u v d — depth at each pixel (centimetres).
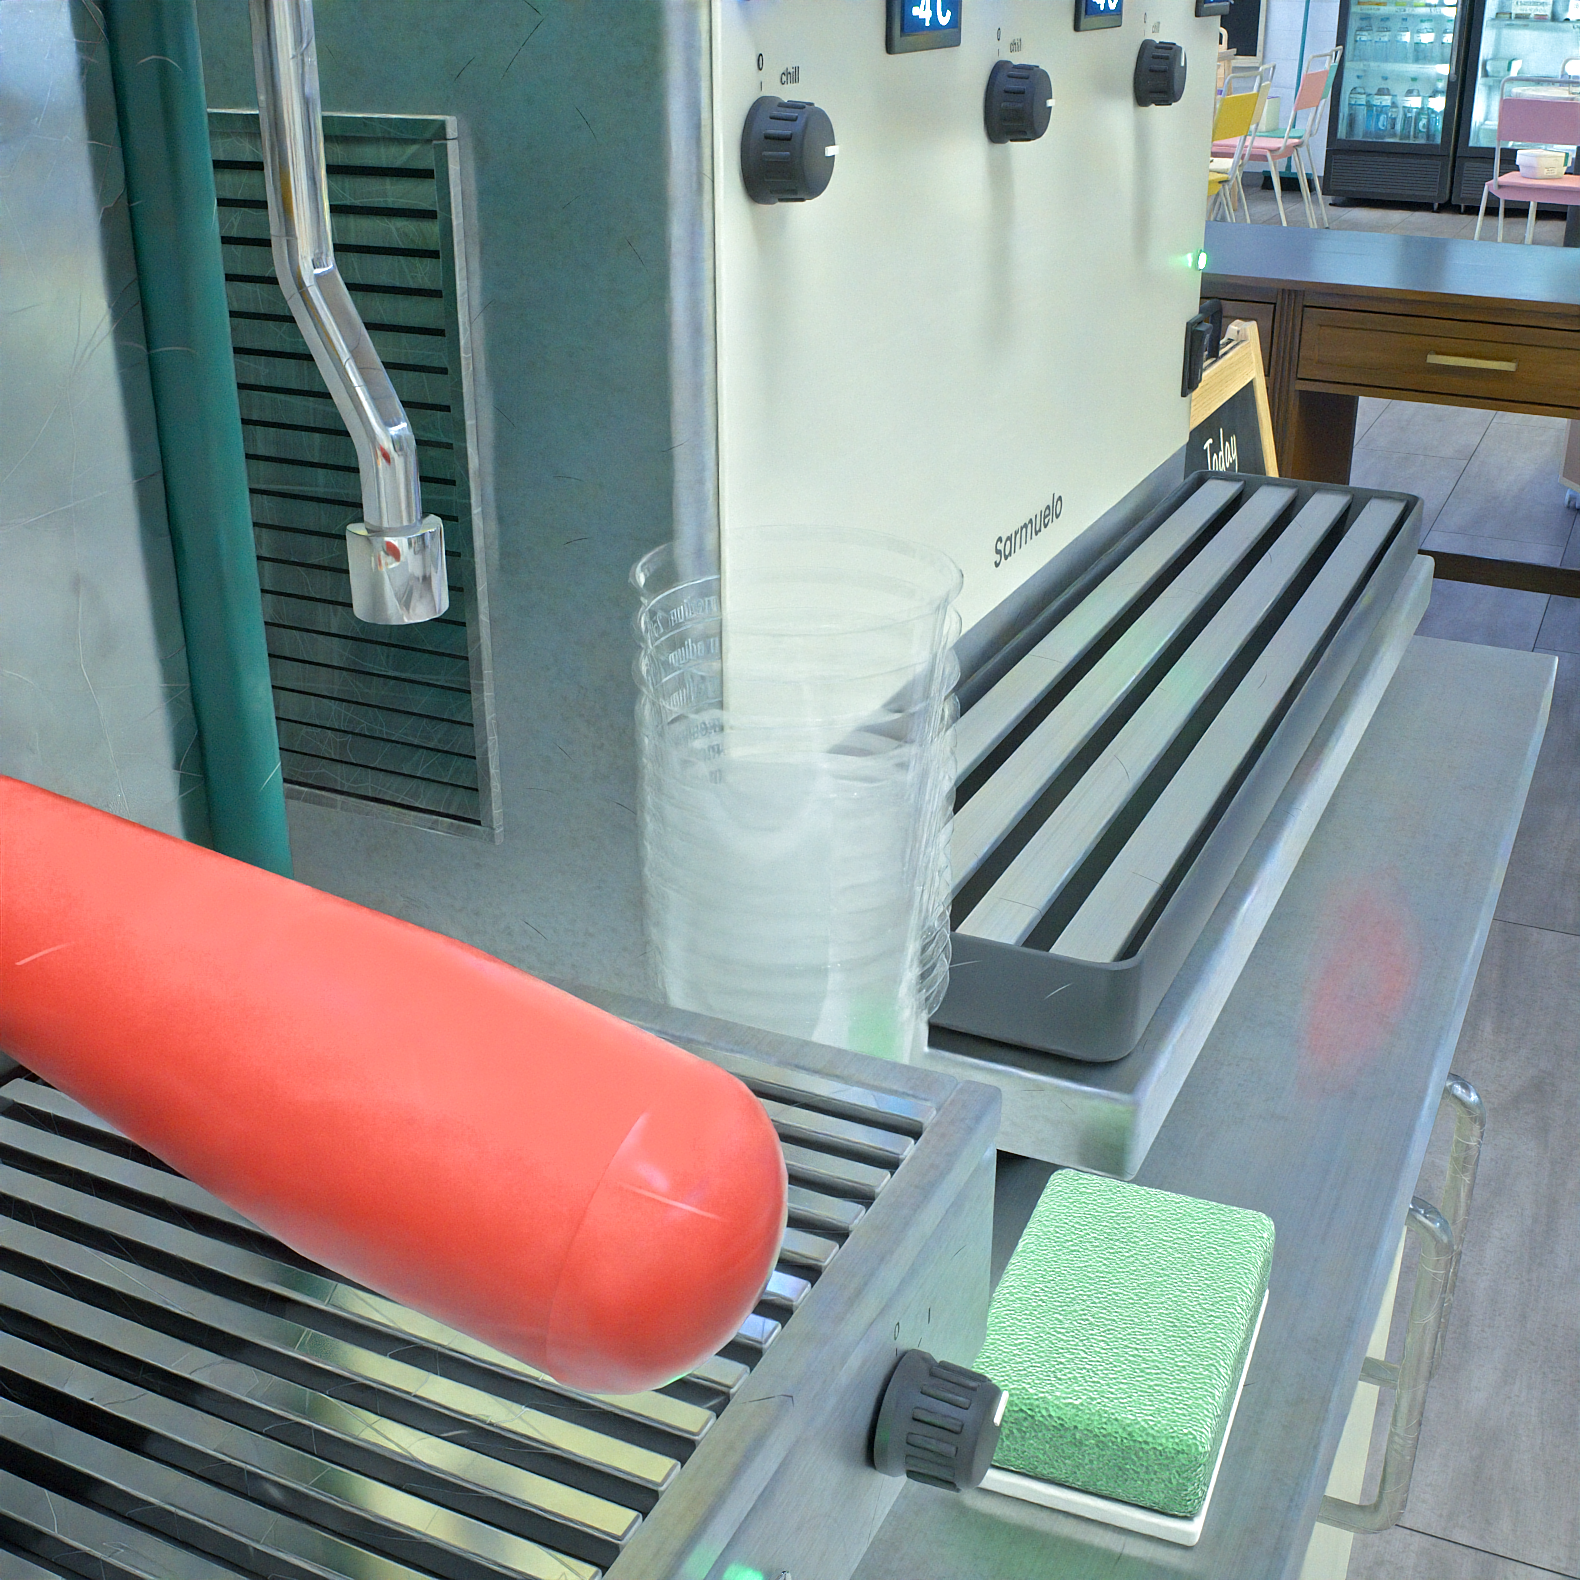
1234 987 69.9
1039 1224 51.9
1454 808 84.1
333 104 53.2
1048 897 58.8
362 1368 32.4
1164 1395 45.7
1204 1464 44.4
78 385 39.7
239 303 56.6
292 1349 32.8
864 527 63.9
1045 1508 46.6
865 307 60.8
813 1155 38.1
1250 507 98.7
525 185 51.6
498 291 53.2
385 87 52.3
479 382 54.6
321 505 58.5
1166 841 62.3
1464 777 87.3
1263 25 1015.1
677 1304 16.3
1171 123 90.0
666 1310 16.3
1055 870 60.4
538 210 51.7
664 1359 16.6
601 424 53.4
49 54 37.4
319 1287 34.3
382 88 52.4
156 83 38.8
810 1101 40.3
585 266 51.7
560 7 49.2
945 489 70.4
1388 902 76.0
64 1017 18.0
